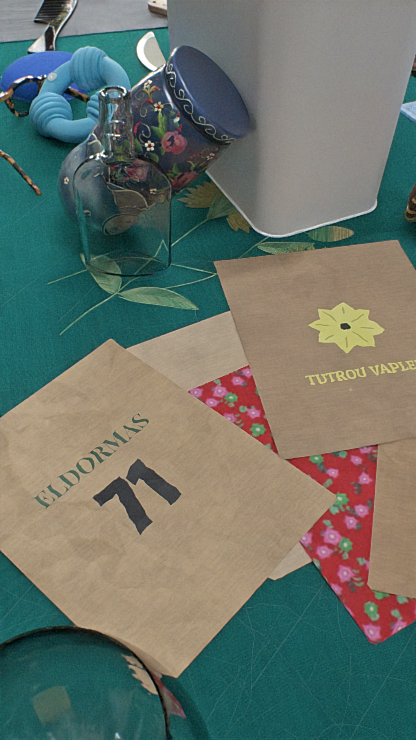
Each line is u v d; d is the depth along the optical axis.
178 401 0.557
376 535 0.480
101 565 0.465
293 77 0.575
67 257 0.679
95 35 1.019
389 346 0.598
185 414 0.548
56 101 0.799
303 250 0.690
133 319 0.622
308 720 0.403
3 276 0.659
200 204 0.739
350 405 0.555
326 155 0.649
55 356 0.592
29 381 0.573
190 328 0.614
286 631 0.438
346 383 0.571
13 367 0.583
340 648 0.431
